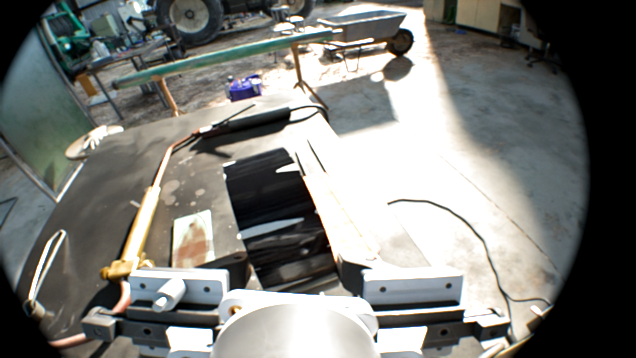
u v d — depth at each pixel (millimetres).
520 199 1249
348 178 452
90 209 506
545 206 1178
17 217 1892
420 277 104
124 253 362
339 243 348
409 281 104
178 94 3541
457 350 225
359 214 386
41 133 1439
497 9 3212
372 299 105
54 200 1418
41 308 320
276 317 71
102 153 703
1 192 2321
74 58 6560
